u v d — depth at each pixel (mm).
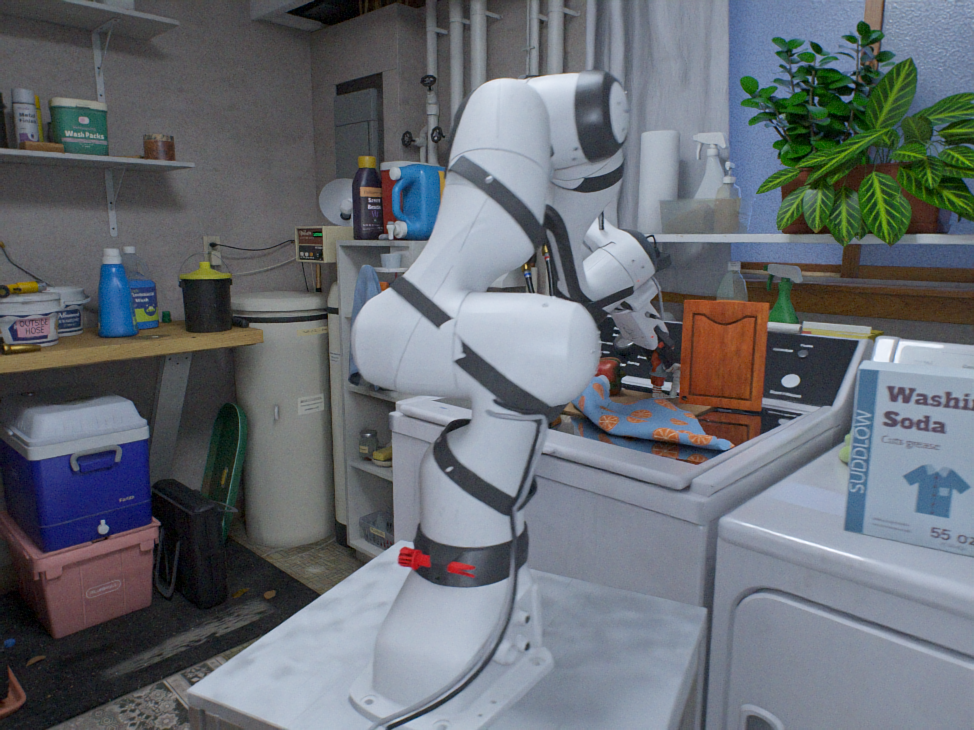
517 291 2647
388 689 663
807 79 1660
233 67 2914
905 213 1456
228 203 2971
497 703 662
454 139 774
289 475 2875
